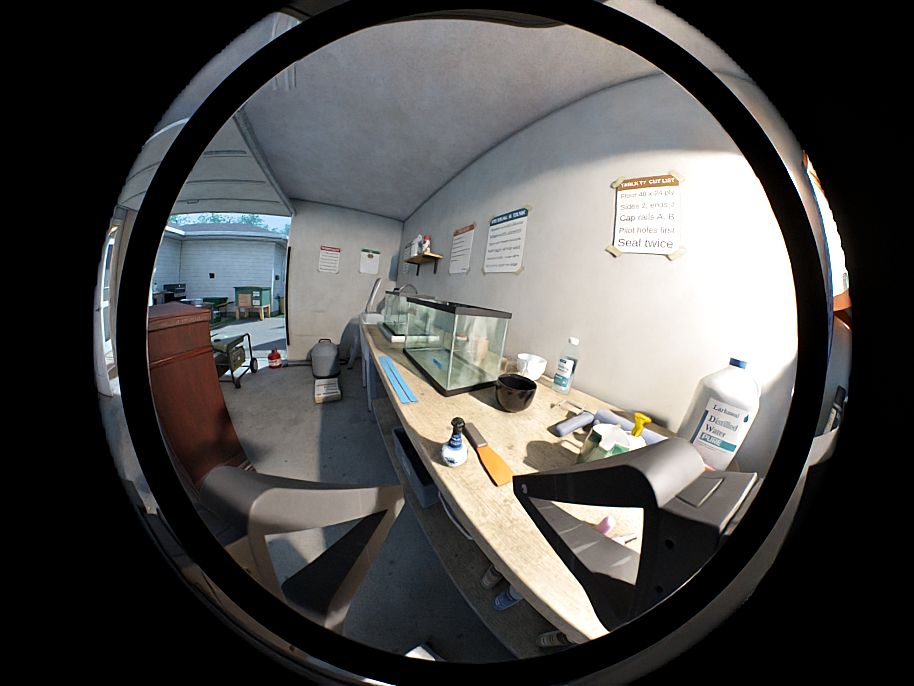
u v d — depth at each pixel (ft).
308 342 7.330
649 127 1.099
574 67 1.114
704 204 0.941
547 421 1.446
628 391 1.716
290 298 6.445
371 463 3.377
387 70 1.382
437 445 1.053
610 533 0.516
